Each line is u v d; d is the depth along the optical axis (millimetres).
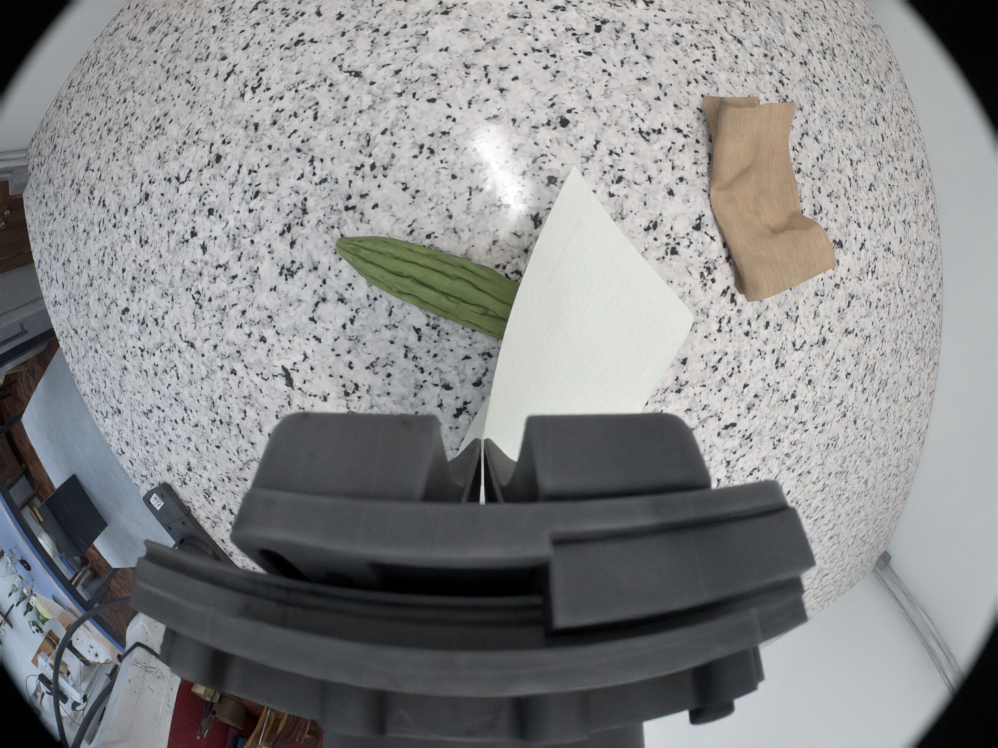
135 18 118
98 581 1864
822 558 393
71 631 126
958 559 203
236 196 214
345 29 172
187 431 286
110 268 222
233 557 350
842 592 466
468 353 263
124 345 251
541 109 202
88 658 595
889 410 295
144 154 188
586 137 209
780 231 208
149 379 265
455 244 236
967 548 185
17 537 428
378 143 209
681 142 207
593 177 219
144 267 227
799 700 350
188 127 187
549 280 169
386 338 258
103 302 234
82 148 168
